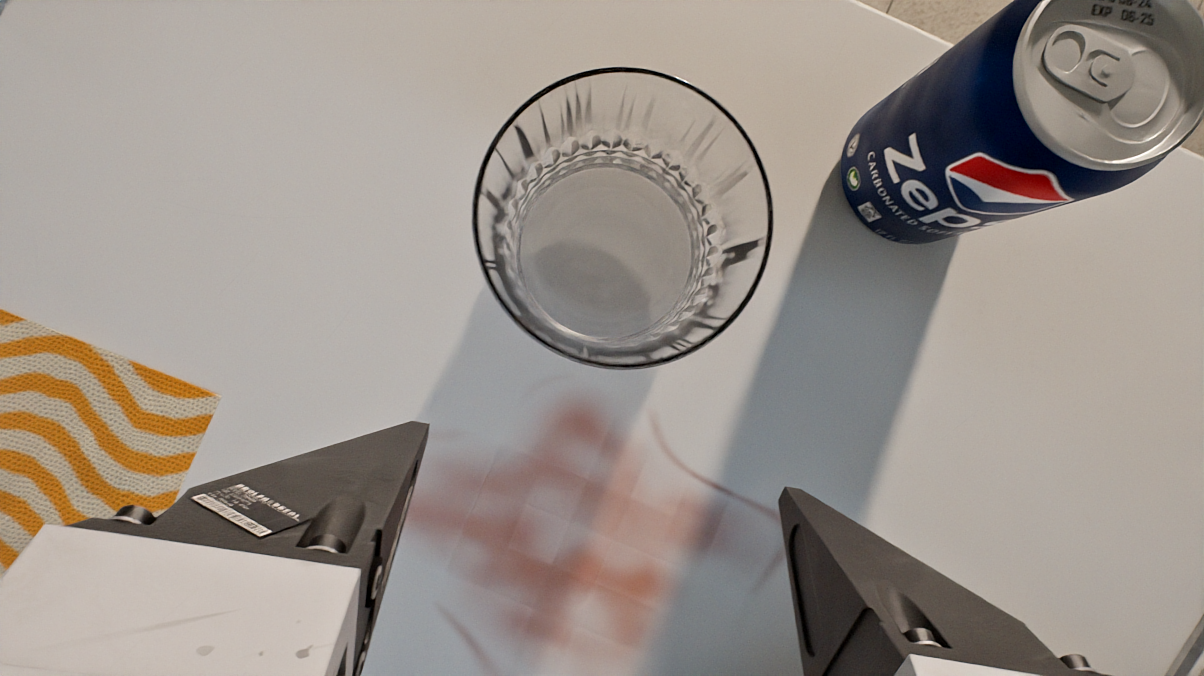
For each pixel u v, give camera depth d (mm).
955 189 244
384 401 309
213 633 101
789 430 320
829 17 323
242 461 305
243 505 126
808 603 164
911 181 262
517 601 312
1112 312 329
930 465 323
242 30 307
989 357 325
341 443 157
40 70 302
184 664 97
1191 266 332
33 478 299
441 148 312
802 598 167
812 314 321
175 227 305
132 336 303
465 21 313
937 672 121
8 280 300
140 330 303
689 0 319
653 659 315
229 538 116
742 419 318
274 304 307
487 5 313
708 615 317
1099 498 328
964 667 123
